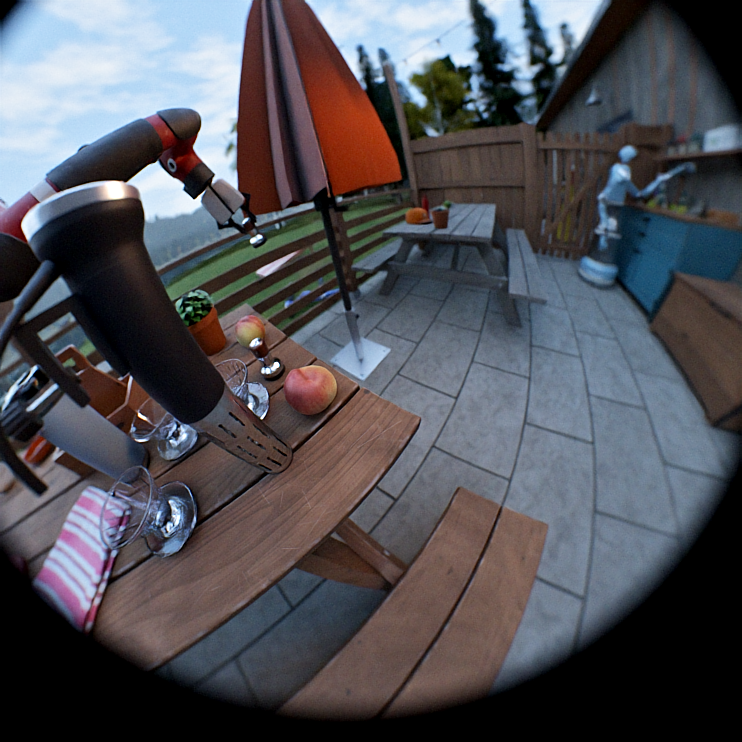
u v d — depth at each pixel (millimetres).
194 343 123
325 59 436
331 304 1838
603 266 916
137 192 74
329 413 264
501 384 793
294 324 1563
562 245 1500
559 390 579
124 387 229
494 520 160
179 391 95
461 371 977
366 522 415
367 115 578
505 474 409
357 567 138
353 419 247
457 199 2374
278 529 109
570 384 564
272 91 437
